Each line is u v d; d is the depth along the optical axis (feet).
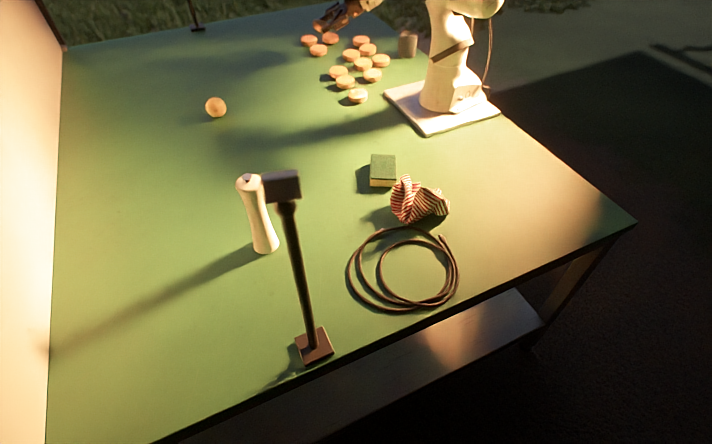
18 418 1.975
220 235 3.060
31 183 2.995
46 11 4.826
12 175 2.760
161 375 2.341
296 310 2.627
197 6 11.701
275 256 2.925
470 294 2.708
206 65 4.881
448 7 3.468
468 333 4.286
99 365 2.381
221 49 5.171
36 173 3.138
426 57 5.020
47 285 2.699
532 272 2.876
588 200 3.313
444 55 3.698
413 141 3.854
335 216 3.193
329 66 4.863
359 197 3.338
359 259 2.877
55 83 4.390
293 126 4.022
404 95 4.327
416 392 3.963
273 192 1.386
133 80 4.638
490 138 3.886
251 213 2.652
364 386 3.912
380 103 4.307
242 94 4.431
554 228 3.106
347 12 4.465
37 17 4.597
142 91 4.474
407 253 2.943
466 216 3.192
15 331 2.191
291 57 5.021
